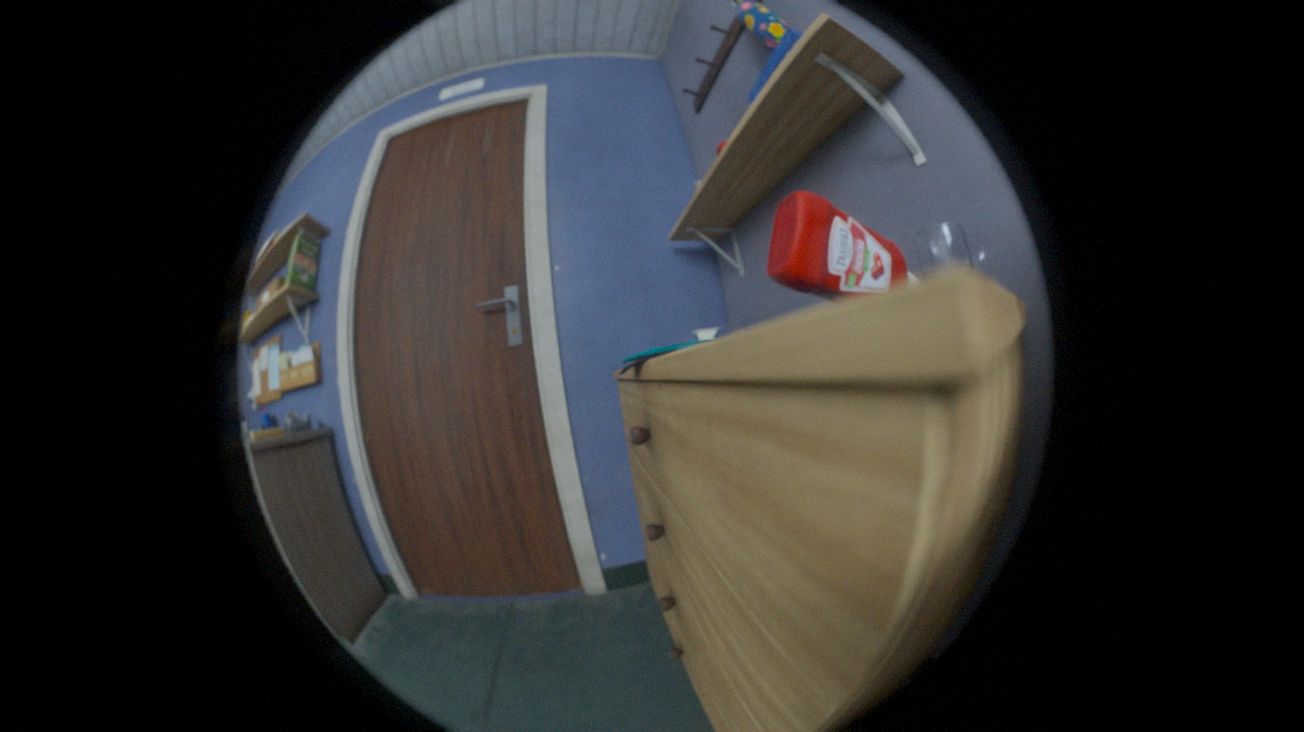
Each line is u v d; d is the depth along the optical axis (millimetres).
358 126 629
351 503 655
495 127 847
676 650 435
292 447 412
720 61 576
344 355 676
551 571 843
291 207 519
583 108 902
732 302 932
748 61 489
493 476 823
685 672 472
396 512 728
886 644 51
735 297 907
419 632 506
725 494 188
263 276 430
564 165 881
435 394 792
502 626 646
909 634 54
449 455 793
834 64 201
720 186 592
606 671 495
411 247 778
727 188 601
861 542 73
